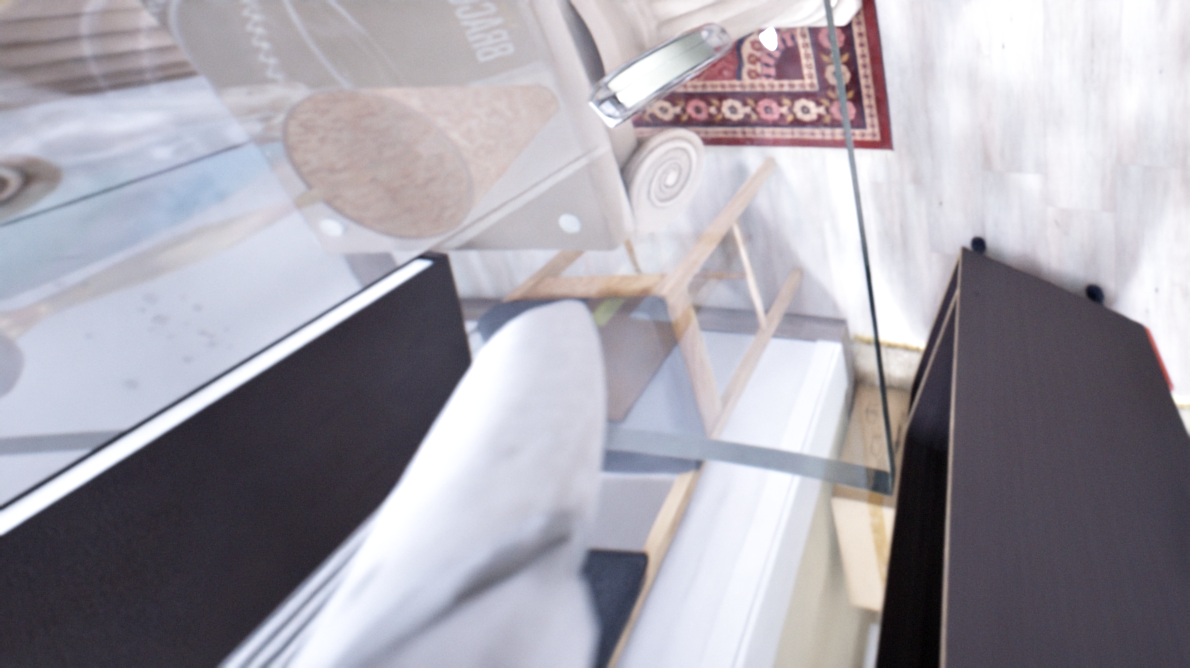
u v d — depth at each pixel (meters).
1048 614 0.644
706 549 1.037
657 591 1.003
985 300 1.001
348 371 0.368
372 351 0.376
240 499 0.341
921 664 0.928
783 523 1.037
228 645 0.360
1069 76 1.026
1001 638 0.617
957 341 0.901
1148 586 0.698
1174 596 0.700
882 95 1.147
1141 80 0.993
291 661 1.026
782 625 1.035
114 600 0.315
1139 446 0.841
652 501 1.122
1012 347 0.923
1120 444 0.833
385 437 0.399
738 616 0.945
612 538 1.084
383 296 0.373
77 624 0.308
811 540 1.202
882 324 1.412
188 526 0.327
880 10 1.078
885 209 1.272
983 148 1.138
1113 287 1.181
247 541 0.350
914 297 1.349
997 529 0.690
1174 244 1.103
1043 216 1.162
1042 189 1.138
